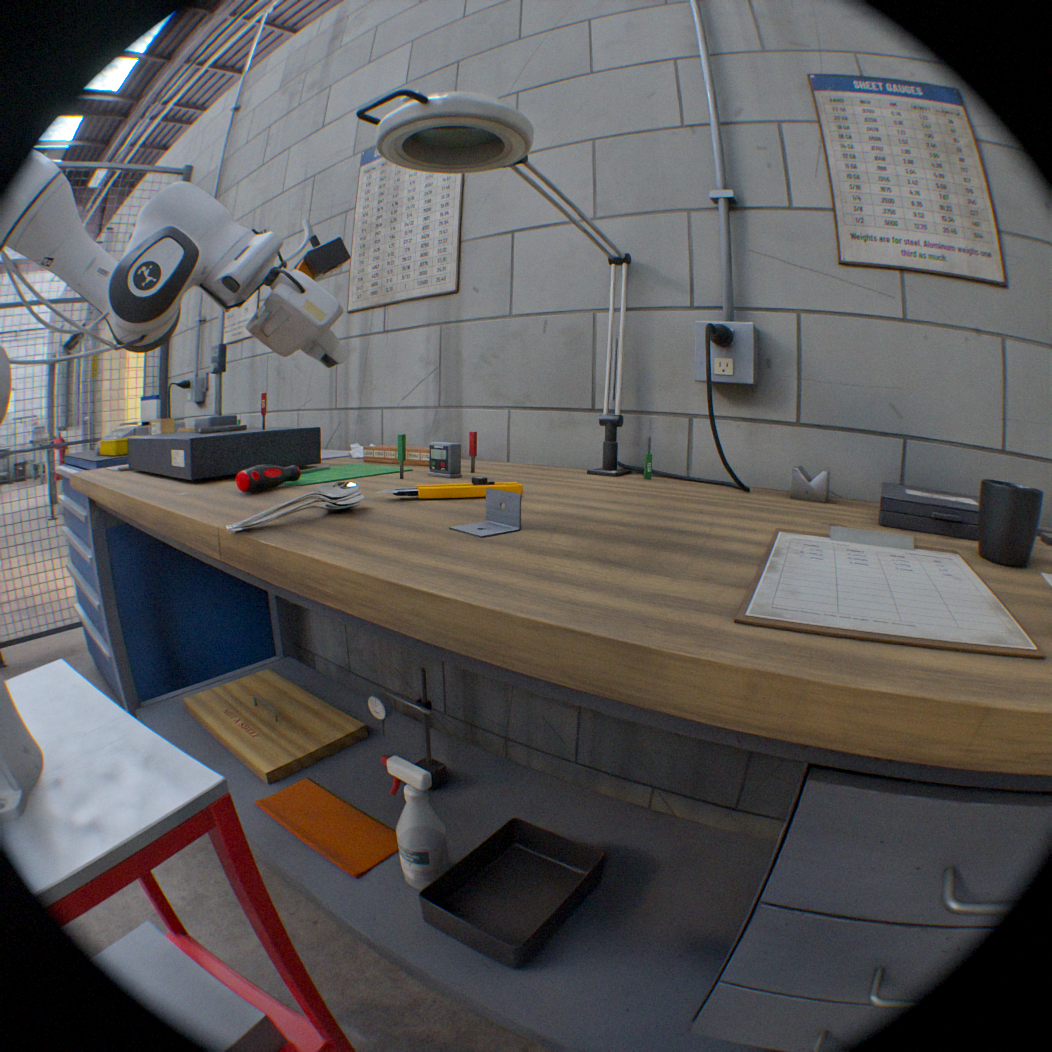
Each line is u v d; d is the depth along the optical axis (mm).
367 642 1650
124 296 421
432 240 1279
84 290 468
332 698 1555
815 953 301
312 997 440
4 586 2559
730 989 347
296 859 885
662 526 612
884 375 805
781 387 917
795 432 917
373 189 1369
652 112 925
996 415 690
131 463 1109
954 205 639
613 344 1037
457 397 1315
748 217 881
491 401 1264
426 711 1131
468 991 623
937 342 734
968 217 629
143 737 407
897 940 259
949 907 206
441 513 660
